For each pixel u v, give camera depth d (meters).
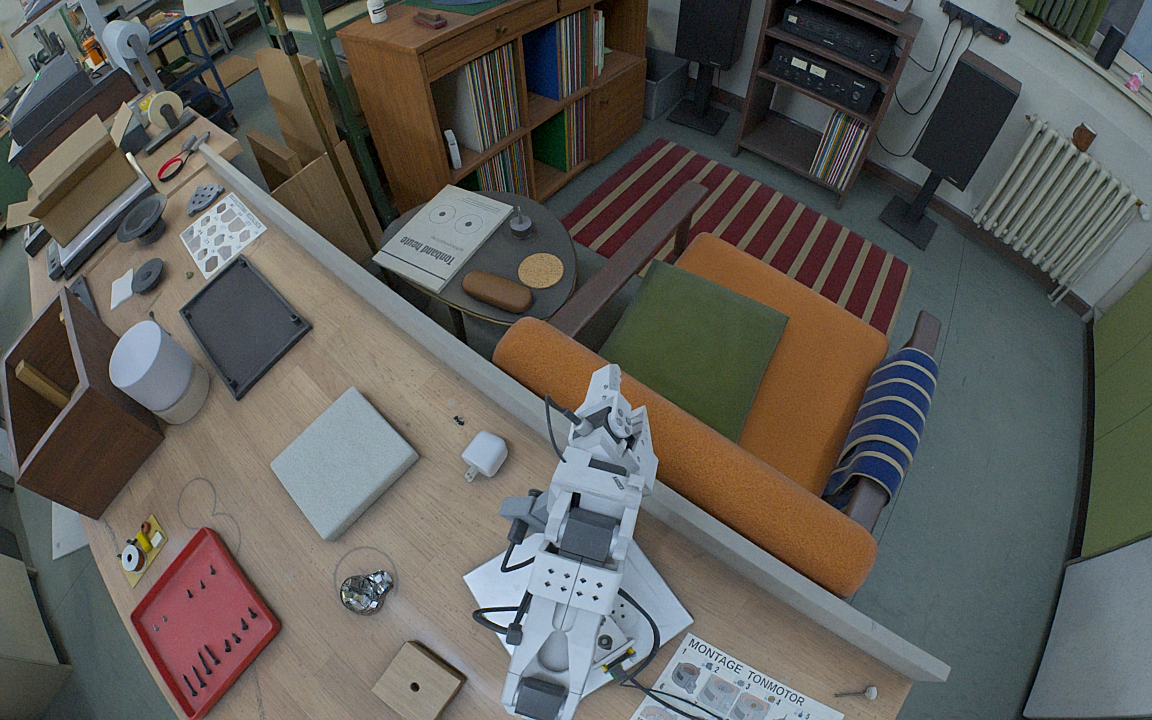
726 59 1.838
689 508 0.461
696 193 1.146
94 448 0.453
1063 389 1.419
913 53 1.522
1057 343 1.539
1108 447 1.078
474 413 0.585
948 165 1.481
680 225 1.227
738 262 1.145
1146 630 0.539
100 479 0.475
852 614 0.392
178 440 0.561
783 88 2.082
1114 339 1.257
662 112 2.290
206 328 0.663
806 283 1.695
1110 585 0.769
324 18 1.197
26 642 0.754
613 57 1.822
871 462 0.761
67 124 1.121
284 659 0.422
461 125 1.414
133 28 0.839
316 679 0.414
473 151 1.470
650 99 2.166
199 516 0.505
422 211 1.165
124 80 1.247
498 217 1.142
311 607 0.457
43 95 0.968
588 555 0.278
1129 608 0.644
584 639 0.277
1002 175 1.508
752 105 1.898
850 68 1.446
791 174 2.046
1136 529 0.769
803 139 2.059
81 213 0.752
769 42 1.651
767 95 2.009
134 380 0.472
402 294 1.674
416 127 1.259
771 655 0.427
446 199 1.185
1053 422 1.348
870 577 1.150
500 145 1.482
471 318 1.641
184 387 0.550
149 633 0.411
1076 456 1.262
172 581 0.453
